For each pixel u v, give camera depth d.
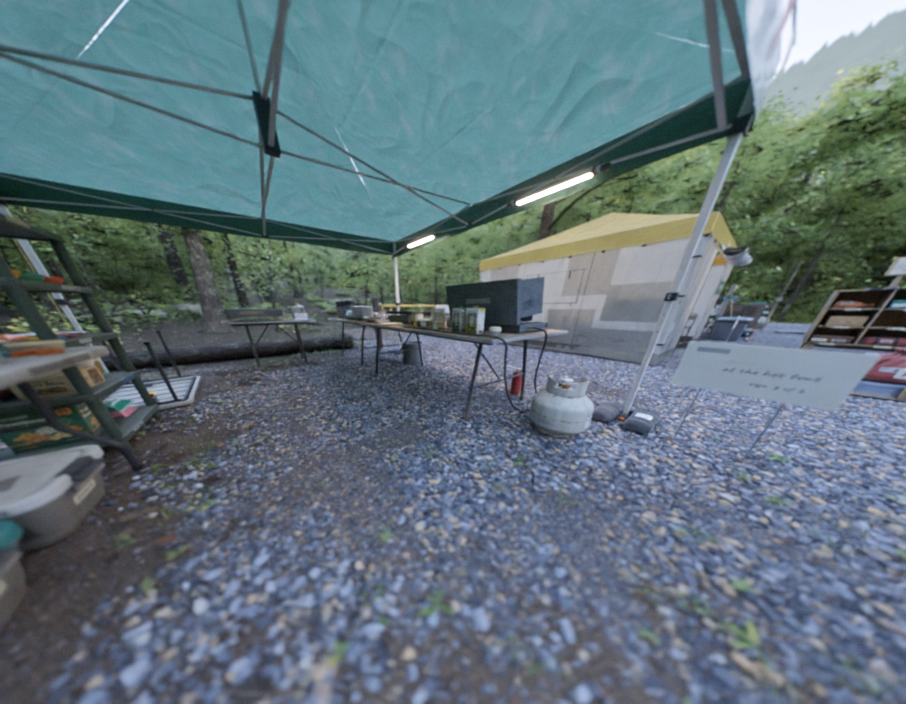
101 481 0.899
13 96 1.220
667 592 0.605
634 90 1.053
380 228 2.885
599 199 7.780
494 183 1.773
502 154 1.516
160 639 0.521
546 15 0.923
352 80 1.360
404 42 1.128
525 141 1.396
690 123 1.063
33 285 0.929
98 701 0.441
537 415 1.300
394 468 1.071
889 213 11.740
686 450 1.205
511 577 0.642
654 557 0.687
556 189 1.457
